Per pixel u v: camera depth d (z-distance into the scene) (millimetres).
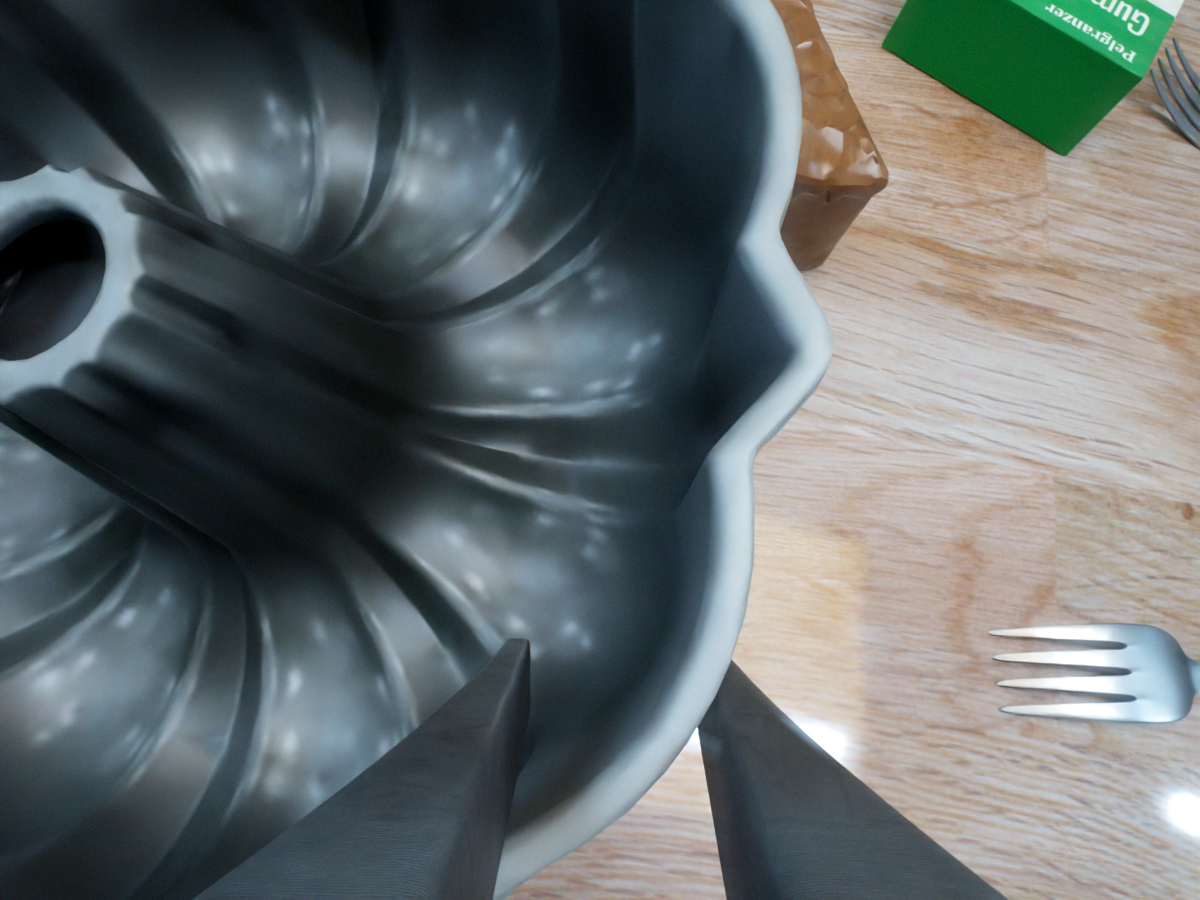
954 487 321
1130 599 315
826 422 323
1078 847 282
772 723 99
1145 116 398
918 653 298
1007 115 382
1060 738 294
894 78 386
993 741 291
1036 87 364
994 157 378
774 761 88
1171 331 359
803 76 293
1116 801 289
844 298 343
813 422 322
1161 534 326
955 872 68
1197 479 336
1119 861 283
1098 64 342
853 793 82
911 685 293
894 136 375
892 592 304
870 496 315
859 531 310
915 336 341
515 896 256
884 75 386
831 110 288
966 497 320
